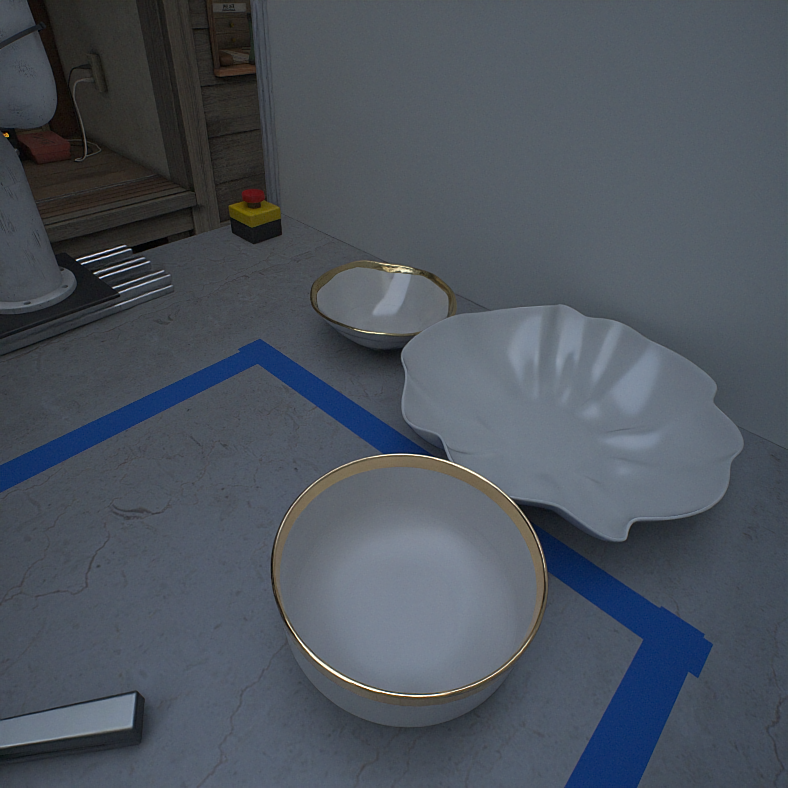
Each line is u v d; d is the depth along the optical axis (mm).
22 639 417
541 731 389
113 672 403
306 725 384
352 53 805
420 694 315
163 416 621
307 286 874
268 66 928
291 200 1061
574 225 693
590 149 637
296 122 953
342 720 387
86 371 675
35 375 664
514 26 632
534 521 535
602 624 455
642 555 511
